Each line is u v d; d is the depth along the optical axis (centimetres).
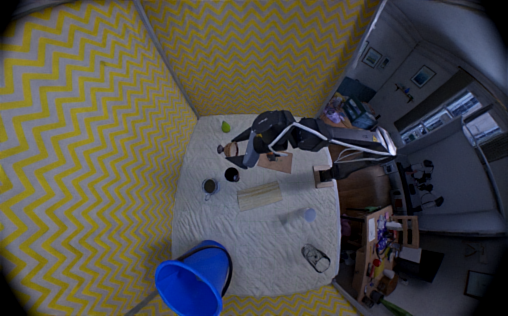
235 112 72.5
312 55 30.2
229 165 56.9
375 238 35.9
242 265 32.9
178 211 44.8
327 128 16.0
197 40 25.7
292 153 58.8
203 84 48.6
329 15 12.5
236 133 66.4
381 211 45.5
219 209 46.4
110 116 14.1
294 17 17.3
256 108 68.3
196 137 66.5
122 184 18.9
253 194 49.1
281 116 16.2
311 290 21.4
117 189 16.7
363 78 126.6
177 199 47.9
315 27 18.7
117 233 12.0
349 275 43.7
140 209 24.4
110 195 13.8
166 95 38.4
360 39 14.9
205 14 16.4
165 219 36.9
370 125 157.9
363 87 133.6
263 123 18.2
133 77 18.4
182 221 42.4
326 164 54.9
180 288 14.7
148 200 29.5
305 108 63.5
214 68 40.1
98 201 9.4
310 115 69.3
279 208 46.0
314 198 46.7
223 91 54.6
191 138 66.3
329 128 15.9
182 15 14.4
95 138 10.2
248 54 34.2
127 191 20.5
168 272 16.3
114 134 16.4
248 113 73.4
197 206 46.8
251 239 39.5
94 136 9.8
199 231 40.7
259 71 42.5
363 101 164.5
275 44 29.0
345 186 126.4
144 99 26.4
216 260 25.5
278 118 16.3
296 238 38.2
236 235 40.5
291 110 67.2
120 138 18.8
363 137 14.1
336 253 30.4
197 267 17.7
